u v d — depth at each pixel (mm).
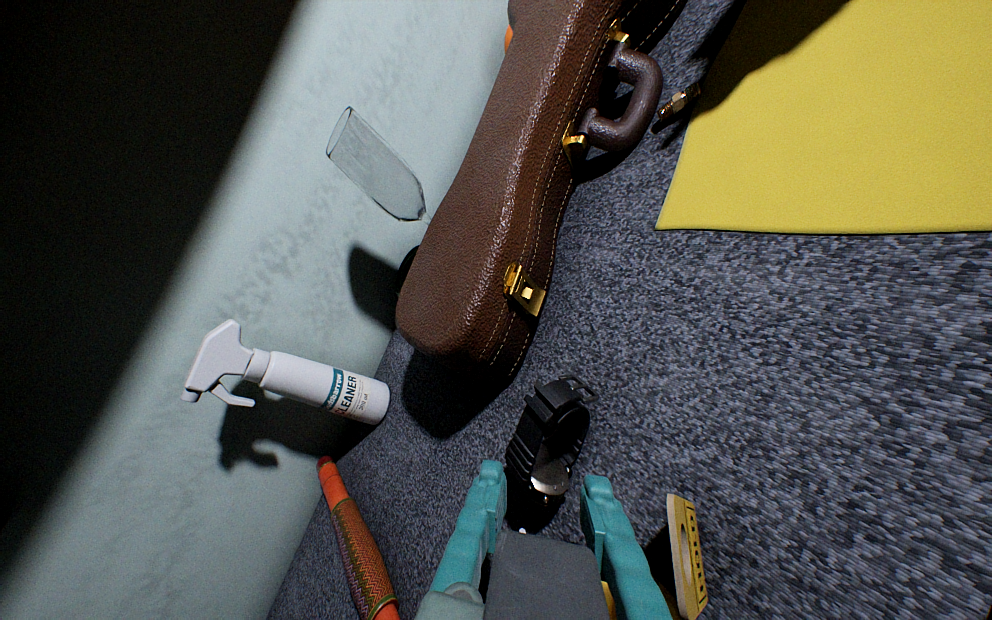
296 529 520
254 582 497
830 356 188
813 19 253
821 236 207
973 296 168
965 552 149
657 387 237
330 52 397
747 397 204
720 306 228
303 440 490
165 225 342
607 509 171
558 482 238
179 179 341
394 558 366
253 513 470
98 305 328
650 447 228
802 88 241
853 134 214
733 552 188
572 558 91
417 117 485
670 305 249
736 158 253
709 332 227
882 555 160
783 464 186
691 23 324
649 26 331
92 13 292
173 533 415
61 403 331
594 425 259
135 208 327
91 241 316
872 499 165
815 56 243
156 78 318
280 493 488
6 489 326
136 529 391
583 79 320
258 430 445
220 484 433
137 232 332
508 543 96
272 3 356
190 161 343
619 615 129
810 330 196
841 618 161
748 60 273
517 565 88
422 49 468
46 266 306
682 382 228
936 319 172
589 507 170
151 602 420
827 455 177
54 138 293
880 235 192
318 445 508
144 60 312
